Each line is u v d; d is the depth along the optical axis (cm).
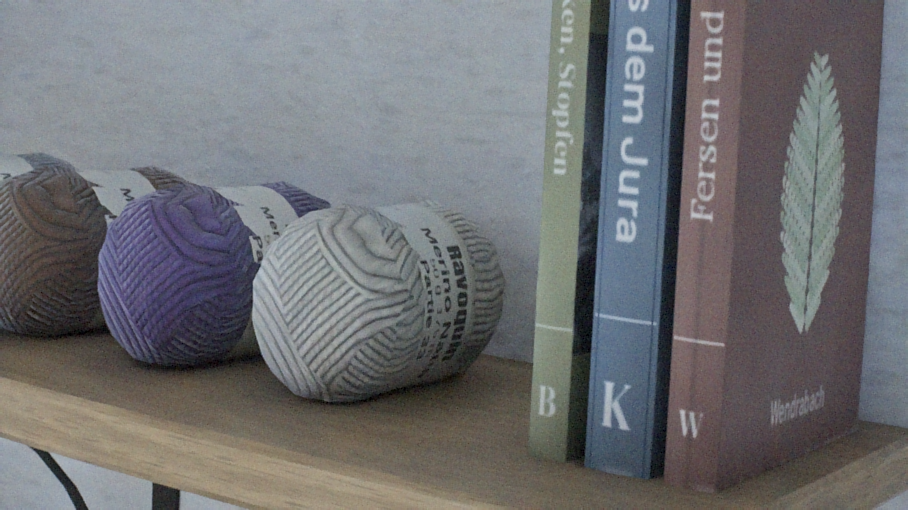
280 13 95.4
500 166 87.4
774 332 63.4
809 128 65.0
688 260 59.9
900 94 75.3
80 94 104.7
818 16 65.1
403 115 90.8
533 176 86.3
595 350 62.2
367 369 69.7
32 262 78.8
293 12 94.8
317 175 94.2
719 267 59.3
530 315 86.6
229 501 63.1
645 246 60.9
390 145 91.3
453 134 89.0
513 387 78.5
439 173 89.6
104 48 103.4
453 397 74.8
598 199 63.8
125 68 102.4
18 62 107.9
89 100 104.2
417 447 63.8
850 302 71.1
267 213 79.5
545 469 61.7
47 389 68.8
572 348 62.9
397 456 62.0
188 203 75.4
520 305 87.0
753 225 60.7
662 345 61.2
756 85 59.9
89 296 81.4
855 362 72.4
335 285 68.6
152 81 101.1
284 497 61.3
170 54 100.2
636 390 61.2
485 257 77.7
